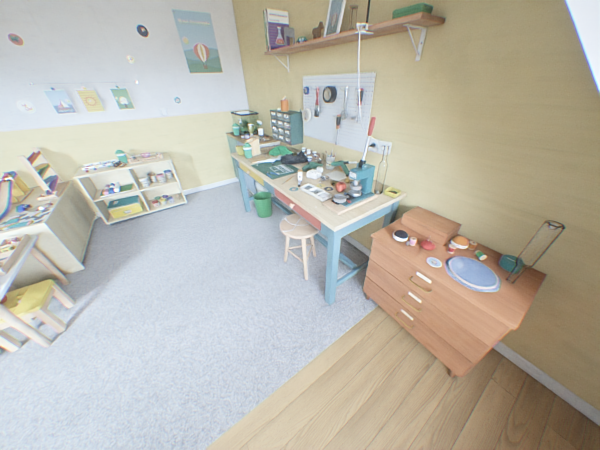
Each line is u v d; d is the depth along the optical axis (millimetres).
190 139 2808
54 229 1689
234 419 1014
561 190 832
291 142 2112
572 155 781
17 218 1635
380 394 1082
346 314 1454
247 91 2899
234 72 2761
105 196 2318
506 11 796
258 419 1012
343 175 1655
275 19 1703
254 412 1034
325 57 1582
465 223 1163
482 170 1020
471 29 890
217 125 2922
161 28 2208
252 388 1115
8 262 1246
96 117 2221
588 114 723
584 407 991
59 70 1952
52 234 1646
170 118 2585
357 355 1237
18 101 1897
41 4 1753
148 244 2137
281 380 1142
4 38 1724
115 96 2195
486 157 991
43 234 1616
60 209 1881
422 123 1174
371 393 1086
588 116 725
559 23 711
